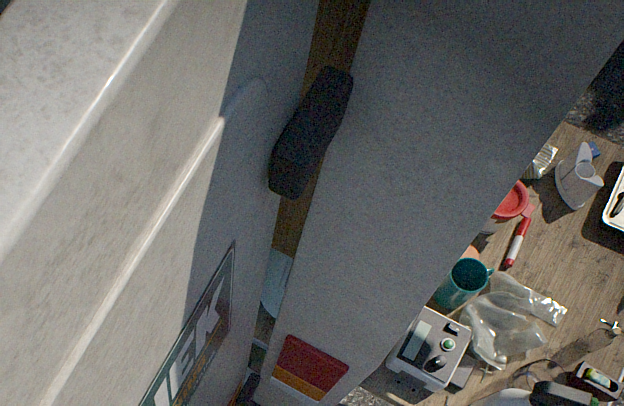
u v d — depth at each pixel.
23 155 0.152
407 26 0.329
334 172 0.482
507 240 1.181
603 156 1.221
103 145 0.169
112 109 0.163
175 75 0.190
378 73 0.369
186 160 0.239
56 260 0.176
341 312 0.723
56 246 0.172
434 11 0.313
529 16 0.288
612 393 1.051
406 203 0.468
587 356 1.116
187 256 0.300
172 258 0.276
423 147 0.404
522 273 1.162
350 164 0.462
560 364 1.114
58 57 0.160
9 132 0.154
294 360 0.972
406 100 0.376
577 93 0.311
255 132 0.304
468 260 1.077
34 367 0.200
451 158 0.399
